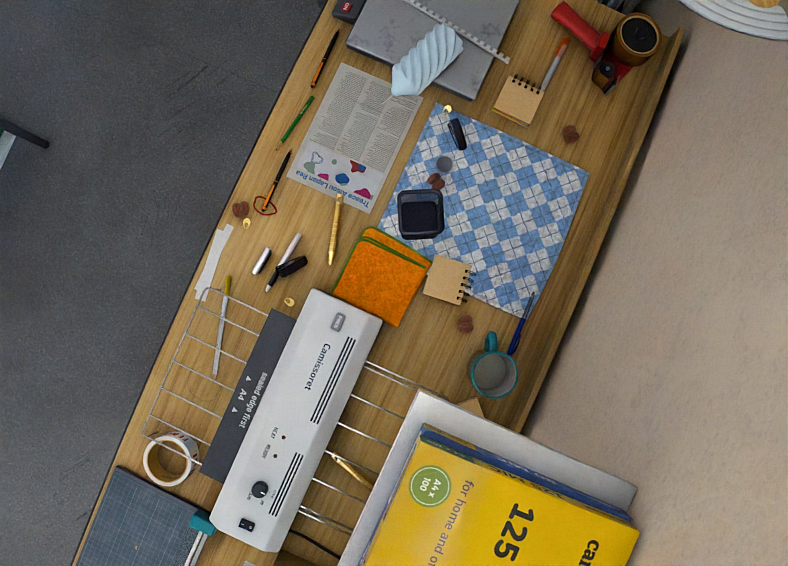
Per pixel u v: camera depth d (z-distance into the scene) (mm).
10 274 1967
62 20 2015
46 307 1961
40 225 1976
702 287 653
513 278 1103
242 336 1101
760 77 712
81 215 1978
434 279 1080
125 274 1967
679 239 774
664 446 585
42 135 1993
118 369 1951
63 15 2016
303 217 1112
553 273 1107
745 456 451
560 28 1132
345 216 1112
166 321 1960
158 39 2010
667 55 1095
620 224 1067
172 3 2018
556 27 1133
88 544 1065
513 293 1101
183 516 1069
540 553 533
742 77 772
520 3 1135
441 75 1081
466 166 1113
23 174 1985
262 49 2008
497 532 534
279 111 1123
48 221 1977
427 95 1125
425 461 537
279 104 1123
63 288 1965
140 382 1949
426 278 1107
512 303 1100
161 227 1976
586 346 965
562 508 535
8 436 1938
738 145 705
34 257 1970
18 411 1942
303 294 1105
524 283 1102
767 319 502
